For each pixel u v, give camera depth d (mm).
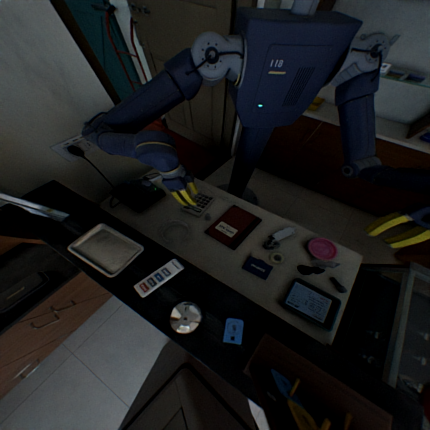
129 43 1567
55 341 873
